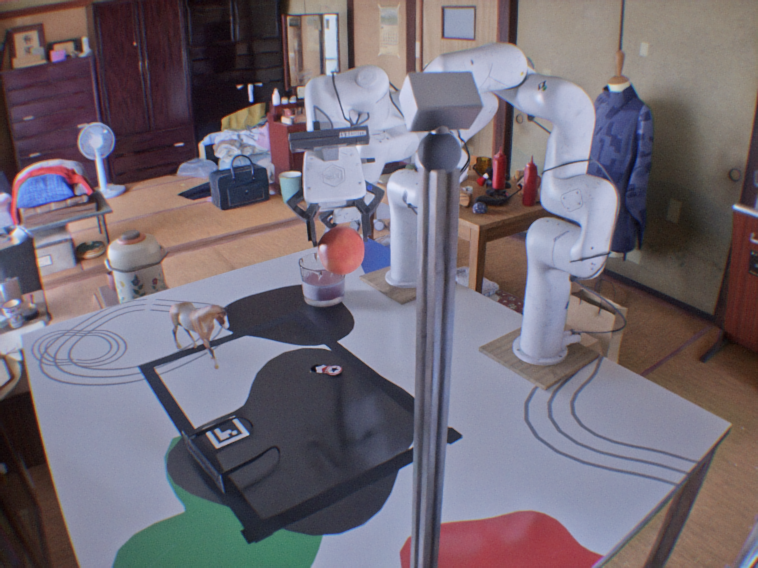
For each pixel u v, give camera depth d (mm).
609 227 1061
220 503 899
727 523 1616
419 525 499
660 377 2383
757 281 2168
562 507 880
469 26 3707
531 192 2282
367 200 1311
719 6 2271
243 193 4504
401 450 1019
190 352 1318
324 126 939
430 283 380
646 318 2856
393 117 1051
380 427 1078
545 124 3458
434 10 3920
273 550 815
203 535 836
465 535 839
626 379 1192
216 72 5479
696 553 1527
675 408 1091
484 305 1511
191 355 1307
